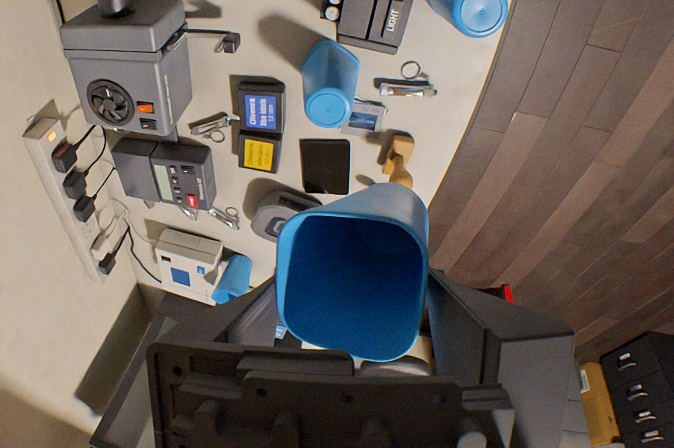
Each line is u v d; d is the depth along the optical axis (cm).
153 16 37.6
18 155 52.0
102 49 40.3
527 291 120.7
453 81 32.6
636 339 95.5
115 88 42.6
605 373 105.8
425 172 41.2
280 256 14.6
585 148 76.2
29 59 50.3
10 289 54.3
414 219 12.0
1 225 50.8
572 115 74.3
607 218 81.4
